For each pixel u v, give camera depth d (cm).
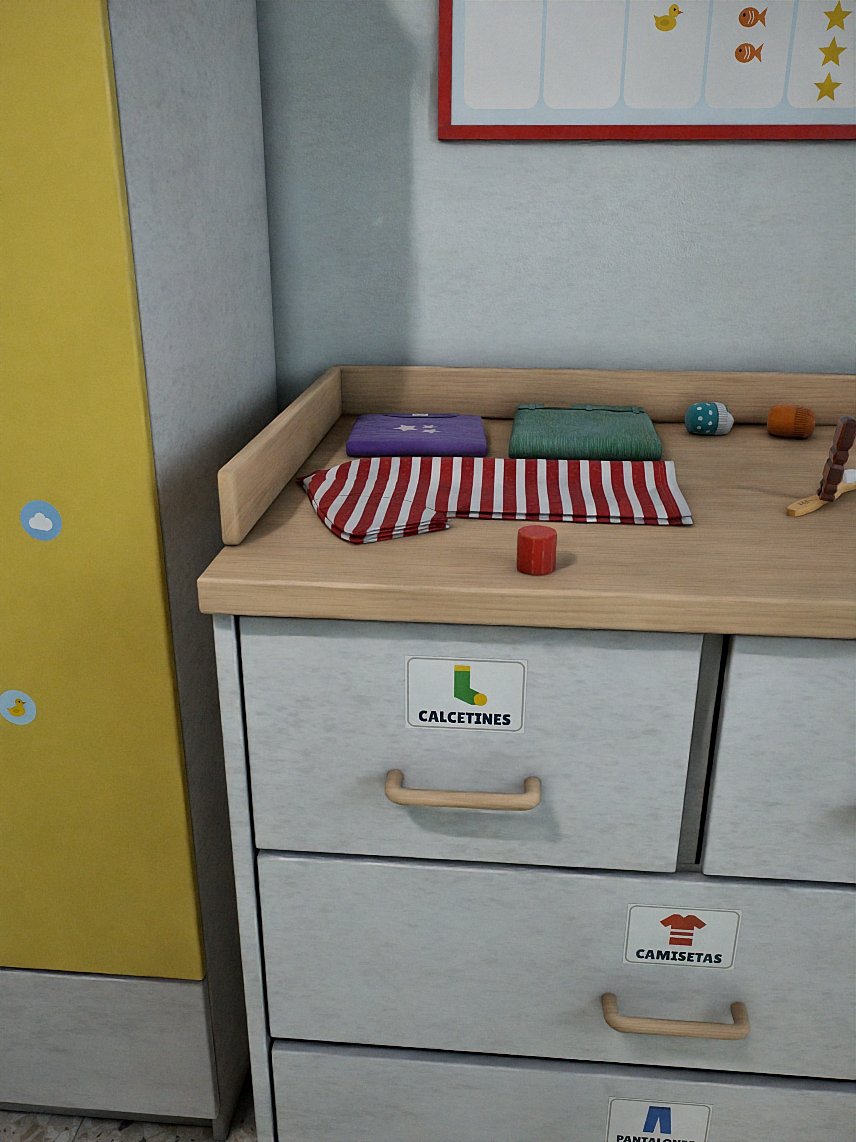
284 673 88.0
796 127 126.9
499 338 141.2
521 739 88.4
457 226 136.1
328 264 139.5
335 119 132.4
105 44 81.3
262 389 136.5
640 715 86.5
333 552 89.0
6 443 94.8
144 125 90.1
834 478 100.9
